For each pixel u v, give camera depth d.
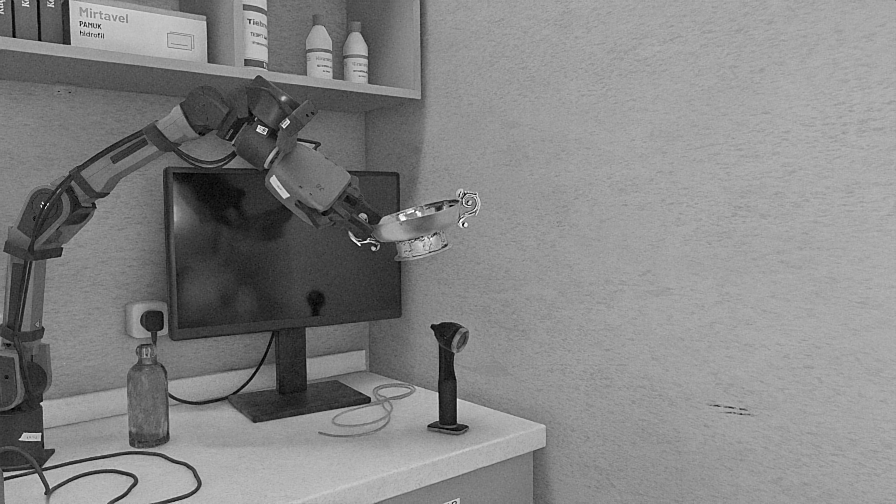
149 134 1.018
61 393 1.293
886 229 0.844
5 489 0.979
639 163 1.106
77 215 1.057
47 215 1.007
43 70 1.140
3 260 1.226
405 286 1.601
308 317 1.411
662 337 1.089
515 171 1.316
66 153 1.283
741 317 0.989
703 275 1.031
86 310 1.315
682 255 1.056
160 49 1.207
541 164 1.265
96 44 1.145
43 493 0.964
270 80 1.256
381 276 1.493
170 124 1.025
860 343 0.872
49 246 1.064
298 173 1.026
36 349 1.098
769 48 0.941
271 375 1.534
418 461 1.071
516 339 1.334
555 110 1.233
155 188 1.387
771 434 0.964
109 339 1.343
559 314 1.249
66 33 1.147
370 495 1.007
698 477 1.052
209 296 1.304
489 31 1.351
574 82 1.198
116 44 1.164
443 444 1.148
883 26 0.836
